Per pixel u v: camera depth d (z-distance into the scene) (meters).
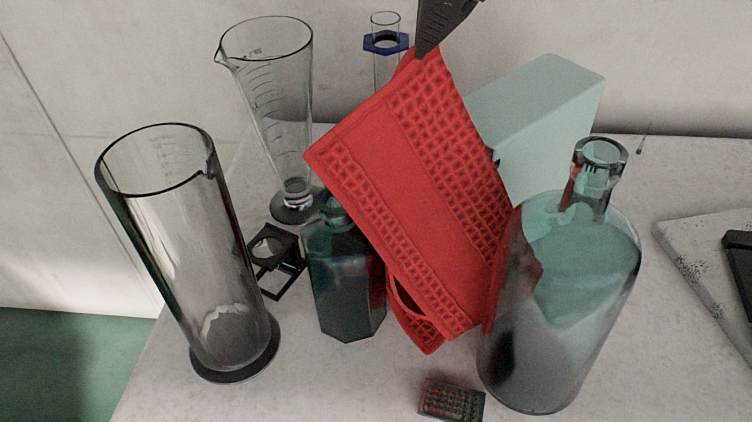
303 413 0.433
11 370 1.139
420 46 0.329
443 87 0.355
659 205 0.585
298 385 0.450
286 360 0.467
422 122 0.370
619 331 0.477
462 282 0.447
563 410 0.428
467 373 0.453
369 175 0.382
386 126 0.369
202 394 0.447
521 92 0.458
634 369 0.450
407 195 0.401
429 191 0.400
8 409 1.077
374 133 0.370
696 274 0.499
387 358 0.465
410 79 0.353
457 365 0.458
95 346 1.174
